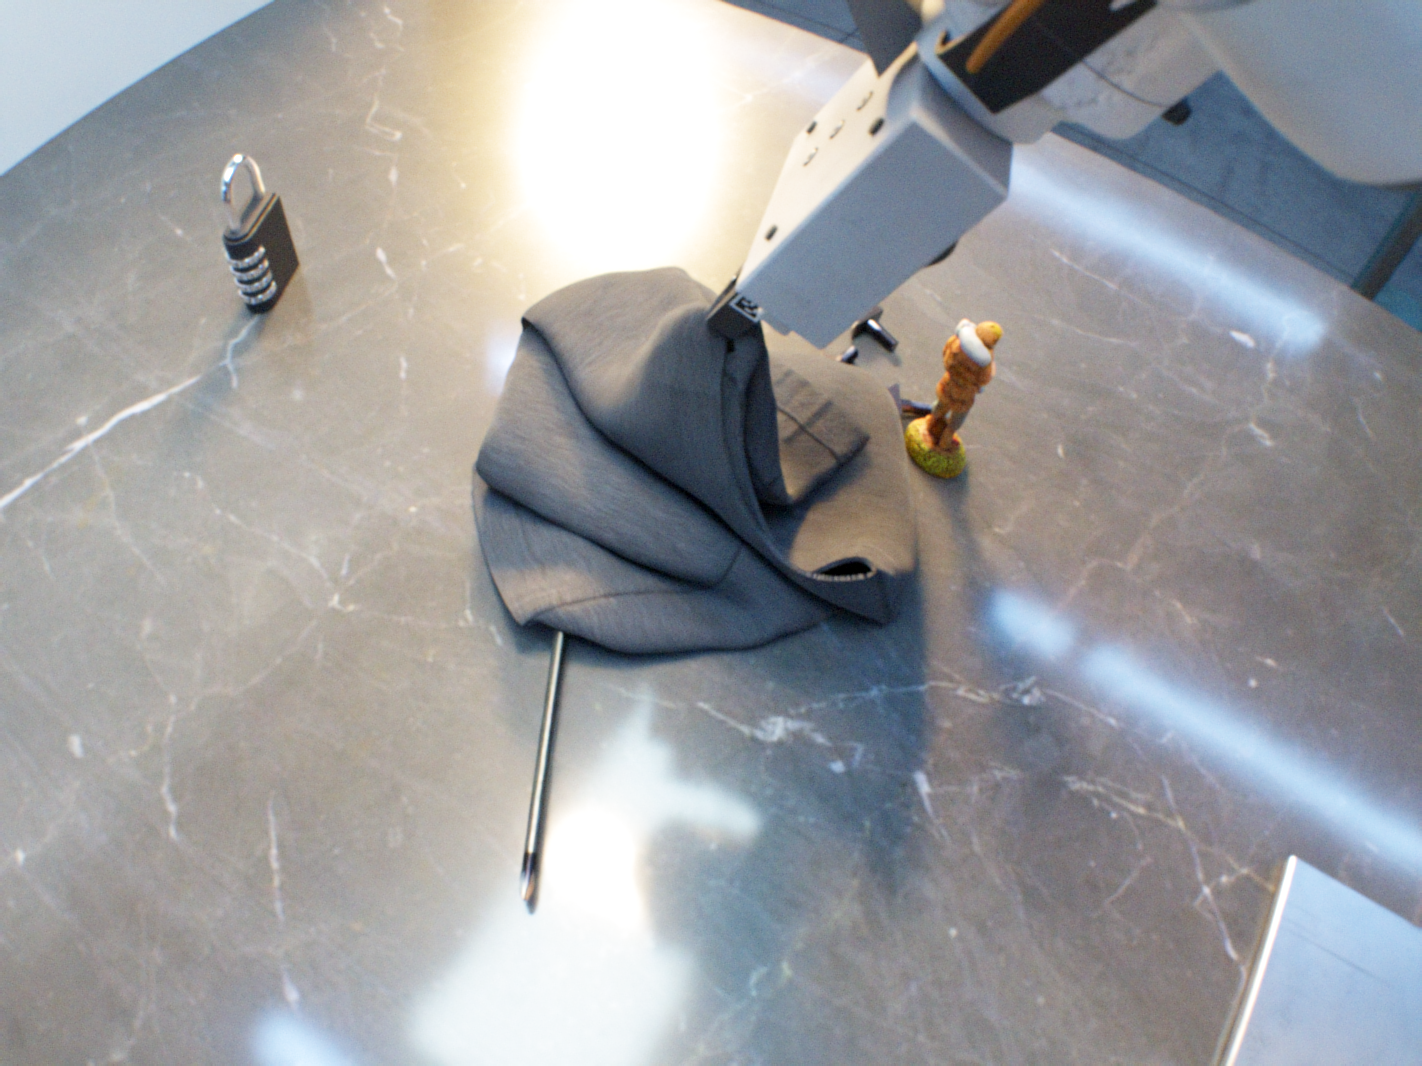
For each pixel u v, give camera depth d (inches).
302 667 16.59
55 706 15.58
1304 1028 13.88
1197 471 21.10
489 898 14.73
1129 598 18.96
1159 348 23.33
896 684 17.47
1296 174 85.69
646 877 15.16
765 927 14.86
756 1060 13.70
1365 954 14.64
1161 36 7.82
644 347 17.89
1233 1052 13.70
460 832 15.27
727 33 30.13
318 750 15.78
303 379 20.27
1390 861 16.03
